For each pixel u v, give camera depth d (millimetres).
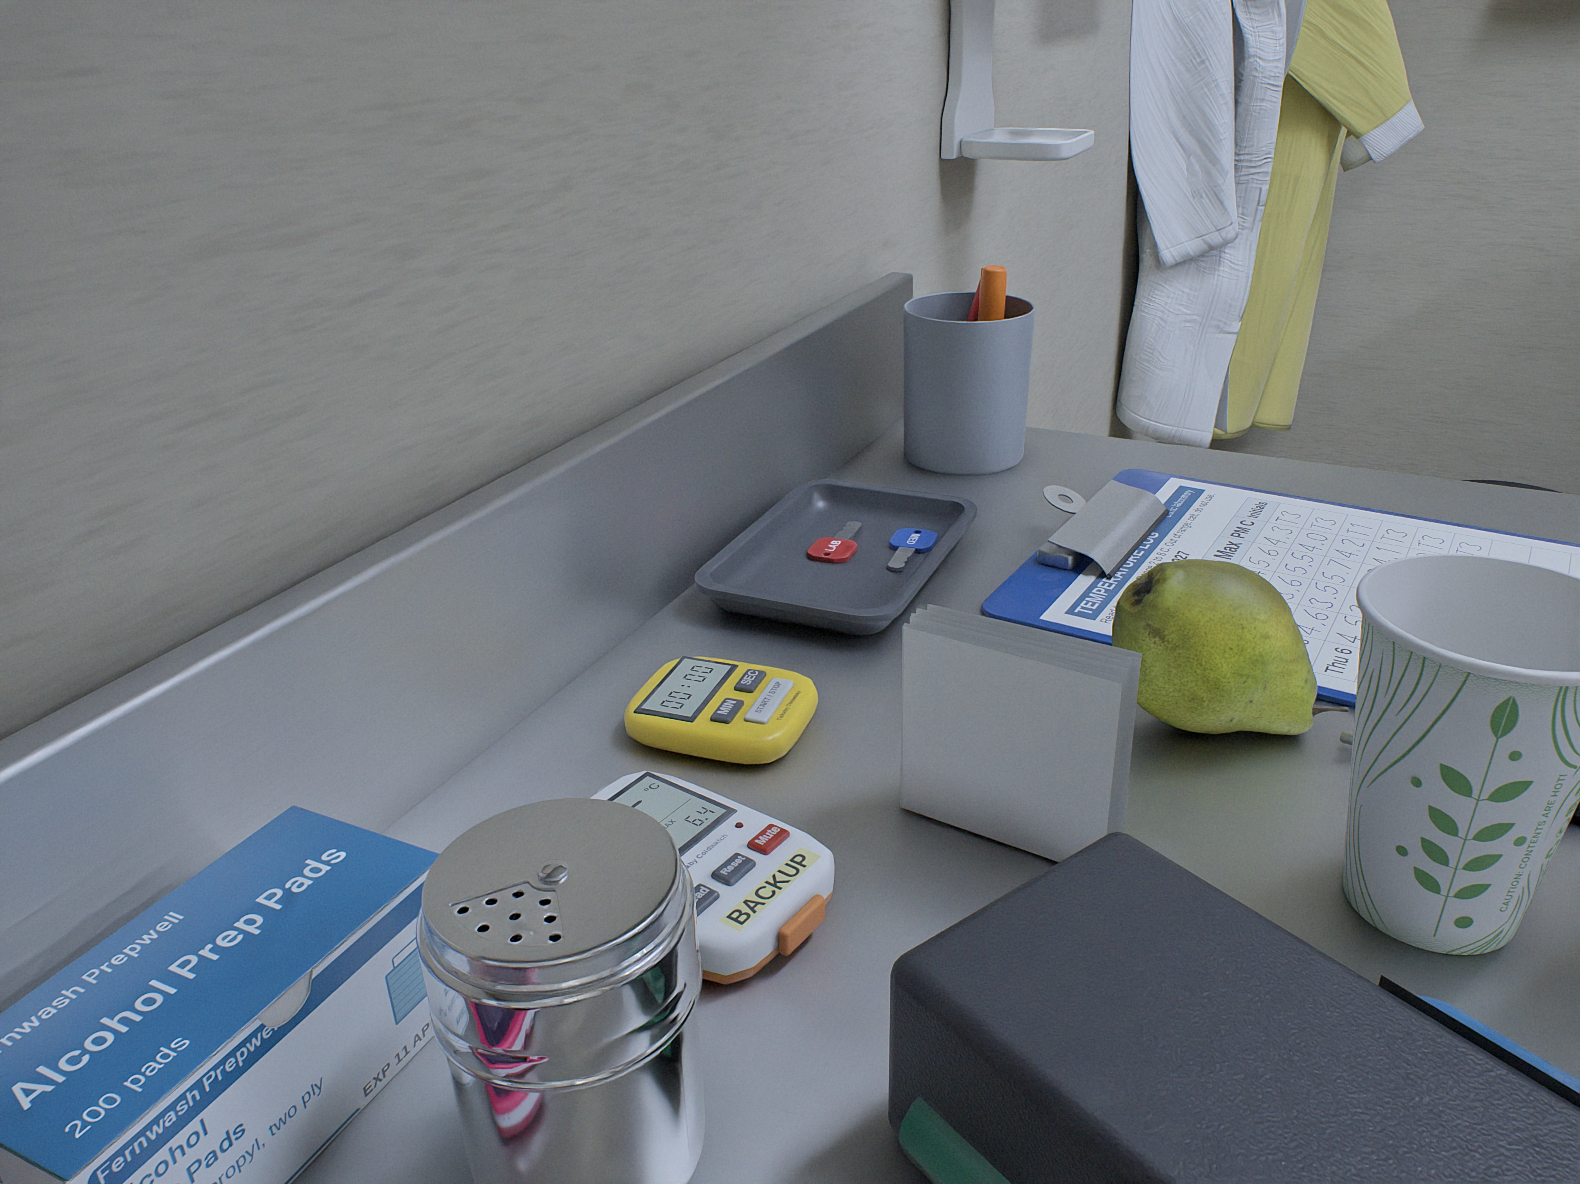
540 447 551
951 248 1002
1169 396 1676
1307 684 483
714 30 621
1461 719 346
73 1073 285
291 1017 311
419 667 458
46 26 325
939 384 753
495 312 507
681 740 489
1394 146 1850
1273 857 432
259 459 412
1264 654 465
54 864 337
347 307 435
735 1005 374
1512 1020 362
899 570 640
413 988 353
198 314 381
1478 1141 253
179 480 386
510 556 496
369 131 430
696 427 615
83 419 353
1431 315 2173
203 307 383
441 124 461
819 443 756
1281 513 701
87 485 358
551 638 532
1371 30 1771
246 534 413
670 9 583
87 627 366
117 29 342
